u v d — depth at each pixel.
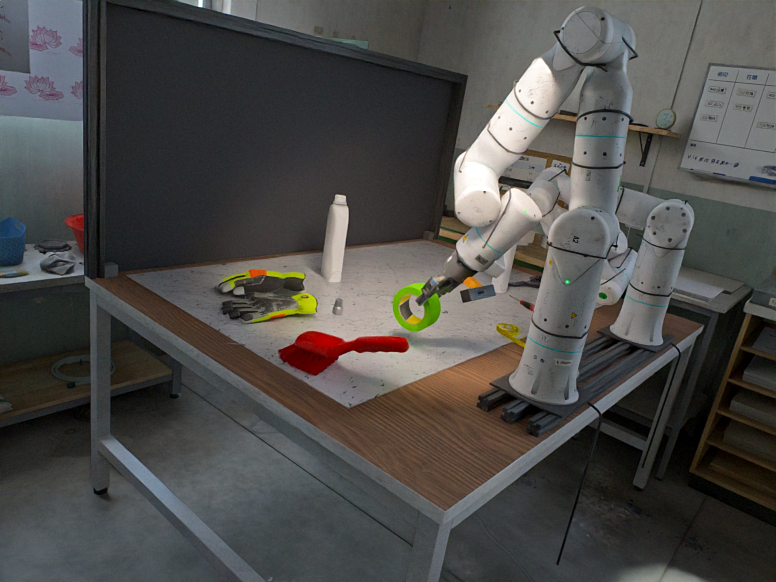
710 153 2.741
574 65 1.176
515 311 2.013
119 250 1.766
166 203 1.833
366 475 1.074
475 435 1.194
